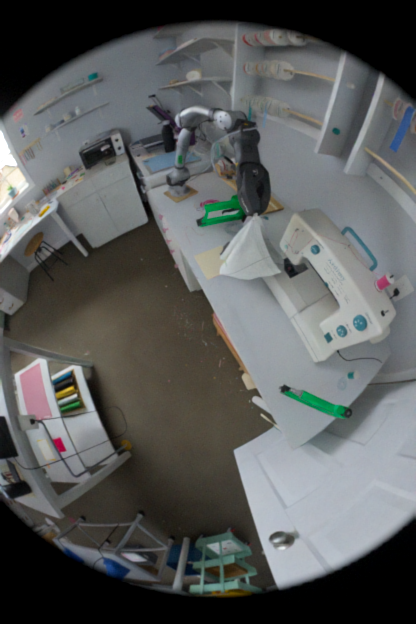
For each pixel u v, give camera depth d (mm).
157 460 971
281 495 389
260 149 713
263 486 491
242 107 483
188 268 1103
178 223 743
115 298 1426
